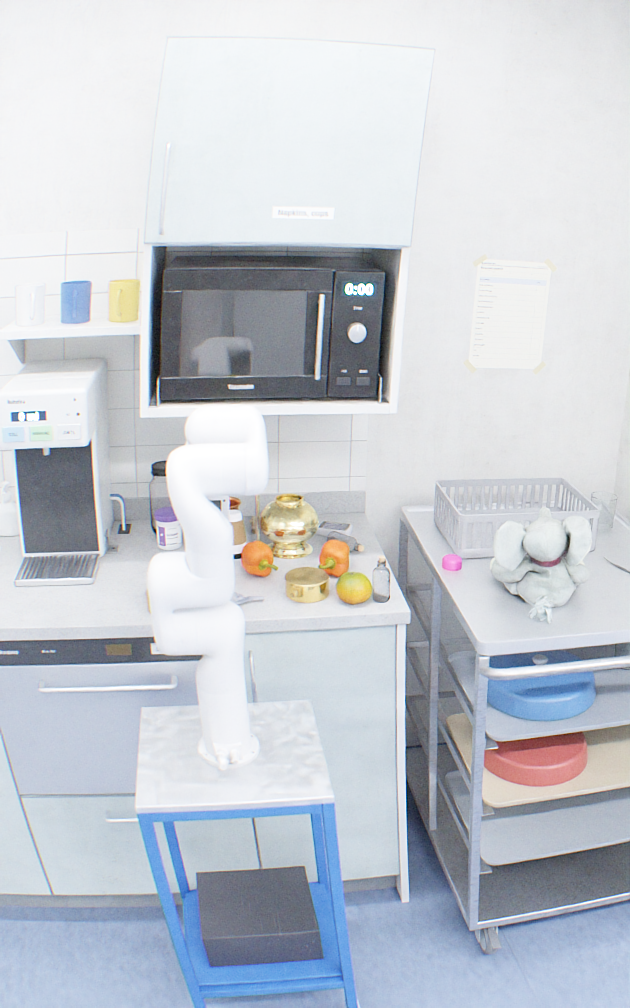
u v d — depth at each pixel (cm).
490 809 184.2
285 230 163.2
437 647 206.2
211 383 169.9
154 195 148.2
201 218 154.5
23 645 149.3
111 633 156.0
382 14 191.6
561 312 242.2
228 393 172.3
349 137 162.1
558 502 242.4
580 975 198.8
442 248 221.6
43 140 164.1
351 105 159.7
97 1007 150.5
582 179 231.0
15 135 159.8
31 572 165.4
